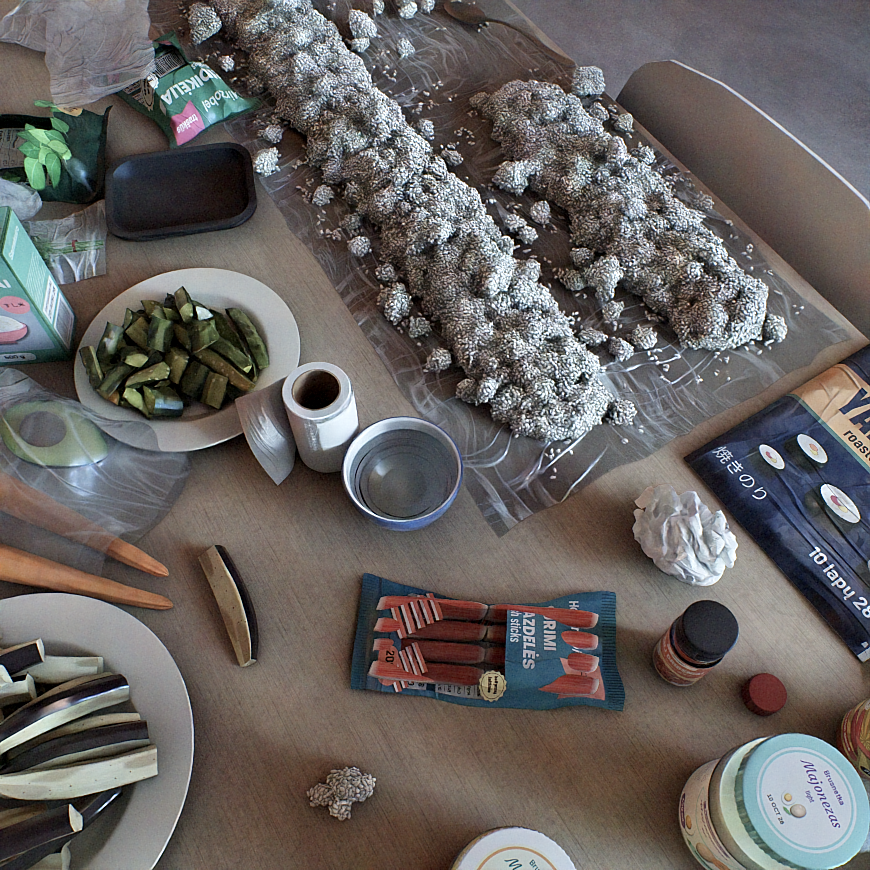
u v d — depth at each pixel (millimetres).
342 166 953
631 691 682
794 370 838
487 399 795
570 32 2303
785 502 755
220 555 719
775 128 932
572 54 2257
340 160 952
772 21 2328
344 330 861
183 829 632
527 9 2353
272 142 992
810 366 840
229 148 959
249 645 685
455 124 1012
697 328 841
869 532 740
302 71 1013
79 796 636
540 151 943
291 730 667
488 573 732
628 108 1057
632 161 944
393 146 954
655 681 686
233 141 998
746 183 985
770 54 2258
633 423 807
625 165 933
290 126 1011
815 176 912
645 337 838
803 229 943
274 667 692
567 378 797
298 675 688
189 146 994
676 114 1020
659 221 893
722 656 611
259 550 742
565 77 1051
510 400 794
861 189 2011
